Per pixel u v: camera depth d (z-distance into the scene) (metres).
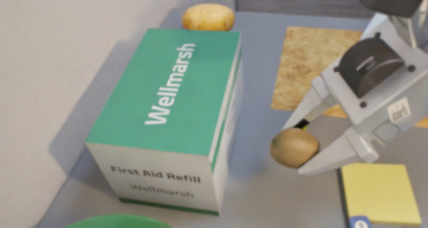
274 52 0.623
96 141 0.353
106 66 0.544
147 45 0.457
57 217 0.438
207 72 0.411
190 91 0.391
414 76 0.281
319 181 0.441
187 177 0.367
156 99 0.387
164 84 0.403
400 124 0.319
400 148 0.465
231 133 0.455
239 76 0.482
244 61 0.613
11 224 0.395
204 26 0.632
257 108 0.535
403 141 0.472
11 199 0.391
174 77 0.410
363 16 1.940
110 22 0.539
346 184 0.426
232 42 0.446
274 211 0.419
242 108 0.537
